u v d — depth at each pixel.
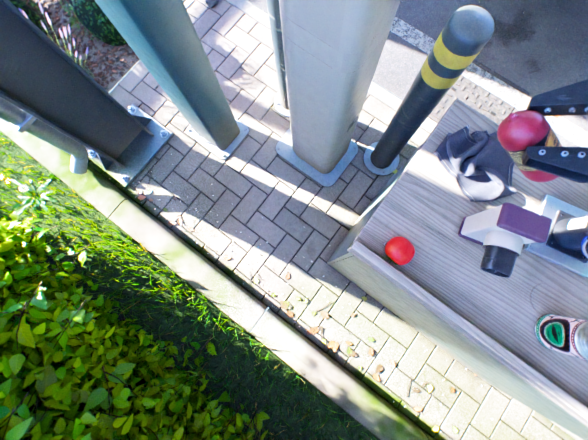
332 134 1.153
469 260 0.682
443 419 1.388
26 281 1.113
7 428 0.670
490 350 0.616
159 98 1.710
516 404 1.394
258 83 1.718
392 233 0.696
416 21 1.775
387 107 1.678
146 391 1.096
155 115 1.691
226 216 1.579
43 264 1.362
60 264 1.348
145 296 1.416
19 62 1.006
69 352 0.954
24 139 1.569
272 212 1.579
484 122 0.743
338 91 0.884
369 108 1.679
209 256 1.542
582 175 0.355
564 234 0.645
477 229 0.612
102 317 1.269
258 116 1.680
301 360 1.351
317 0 0.644
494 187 0.699
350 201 1.583
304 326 1.471
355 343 1.454
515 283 0.671
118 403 0.889
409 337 1.455
